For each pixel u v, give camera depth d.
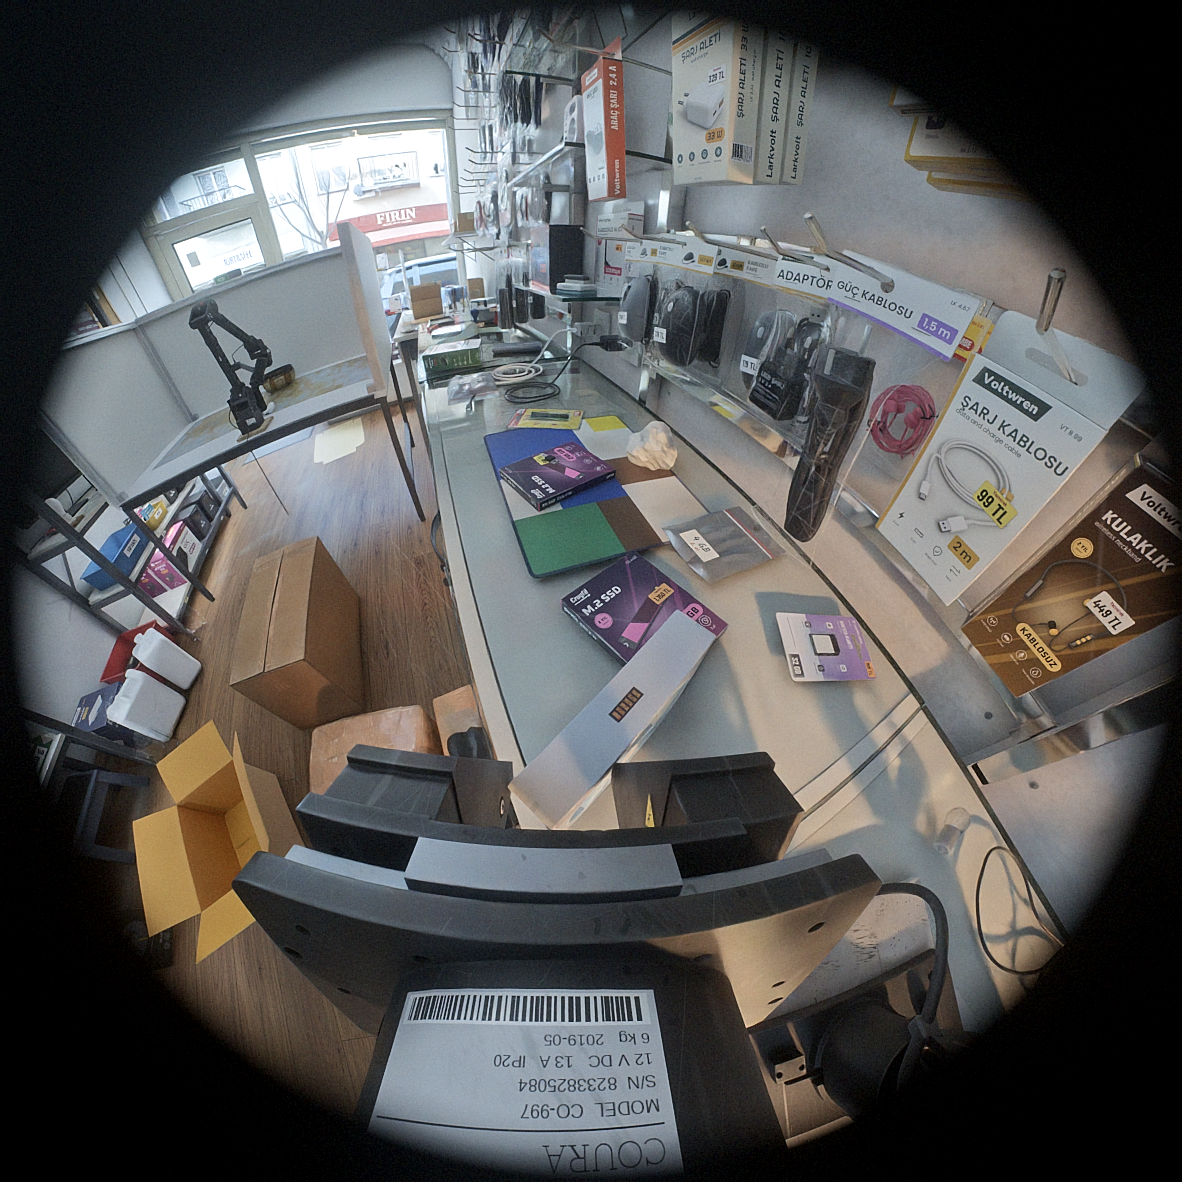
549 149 0.571
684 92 0.145
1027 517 0.101
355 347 1.692
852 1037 0.090
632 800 0.103
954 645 0.259
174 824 0.590
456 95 1.159
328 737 0.776
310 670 0.904
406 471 1.597
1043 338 0.052
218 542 1.728
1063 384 0.072
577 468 0.445
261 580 1.027
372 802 0.053
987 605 0.155
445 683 1.290
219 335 1.159
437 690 1.269
